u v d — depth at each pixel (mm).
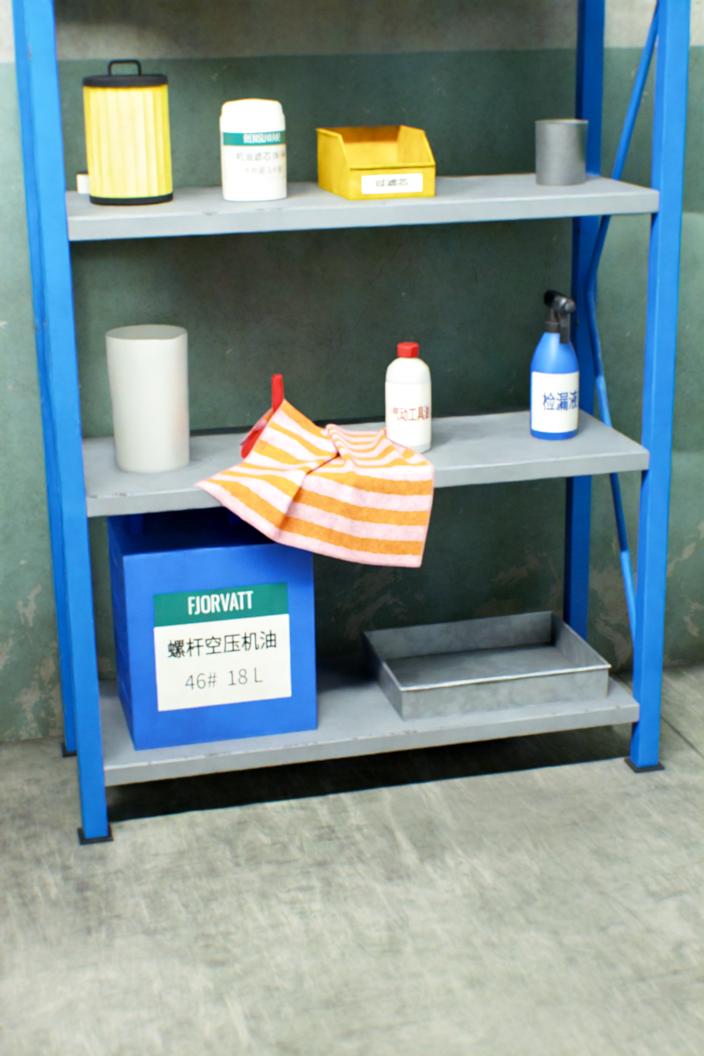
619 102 2857
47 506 2820
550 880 2431
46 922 2343
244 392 2845
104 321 2753
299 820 2623
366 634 2907
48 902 2395
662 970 2202
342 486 2497
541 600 3097
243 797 2702
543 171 2582
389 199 2443
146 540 2578
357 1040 2065
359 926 2319
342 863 2490
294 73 2712
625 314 2973
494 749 2859
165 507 2445
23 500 2807
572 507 2963
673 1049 2036
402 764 2809
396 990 2168
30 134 2557
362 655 2916
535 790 2709
